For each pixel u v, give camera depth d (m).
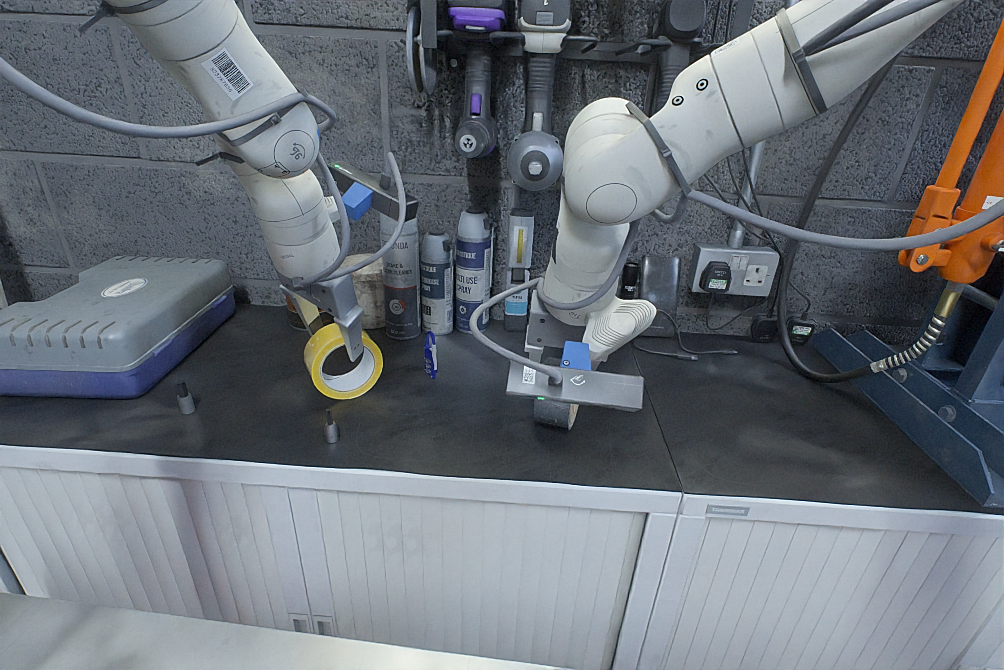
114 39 0.884
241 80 0.381
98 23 0.874
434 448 0.679
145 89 0.913
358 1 0.837
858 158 0.904
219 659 0.410
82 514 0.717
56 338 0.691
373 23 0.850
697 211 0.958
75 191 1.003
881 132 0.884
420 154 0.940
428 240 0.903
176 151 0.958
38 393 0.729
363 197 0.620
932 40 0.822
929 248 0.681
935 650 0.753
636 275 0.948
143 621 0.435
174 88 0.910
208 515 0.707
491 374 0.856
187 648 0.417
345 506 0.685
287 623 0.803
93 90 0.919
